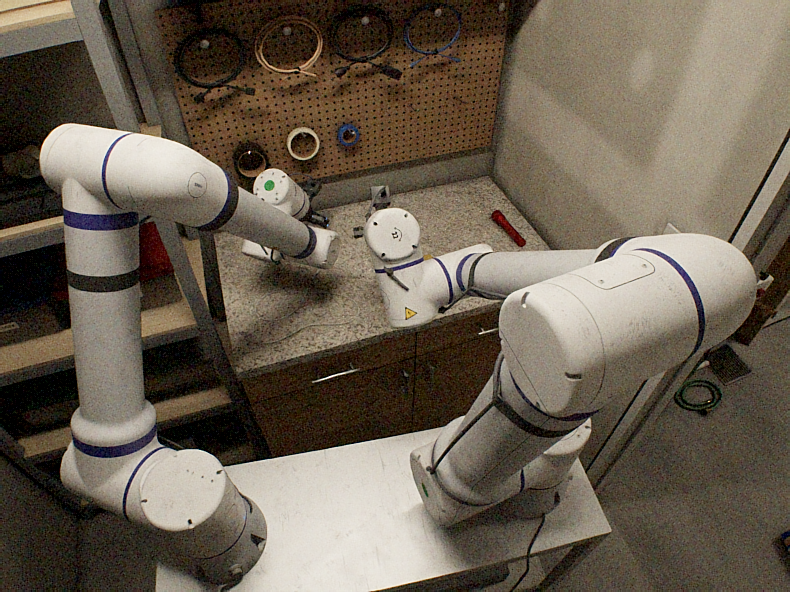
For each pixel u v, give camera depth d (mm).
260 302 1423
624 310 410
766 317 2279
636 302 415
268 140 1454
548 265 699
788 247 2085
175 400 1636
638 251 470
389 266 957
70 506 1747
